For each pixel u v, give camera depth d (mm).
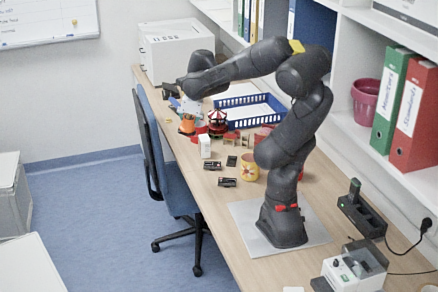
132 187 3239
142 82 2933
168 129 2414
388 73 1233
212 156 2195
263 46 1393
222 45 3363
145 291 2439
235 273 1566
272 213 1682
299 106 1410
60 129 3270
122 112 3369
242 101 2630
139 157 3569
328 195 1940
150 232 2843
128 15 3023
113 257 2653
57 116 3212
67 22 2895
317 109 1377
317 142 2270
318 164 2141
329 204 1888
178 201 2363
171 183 2498
